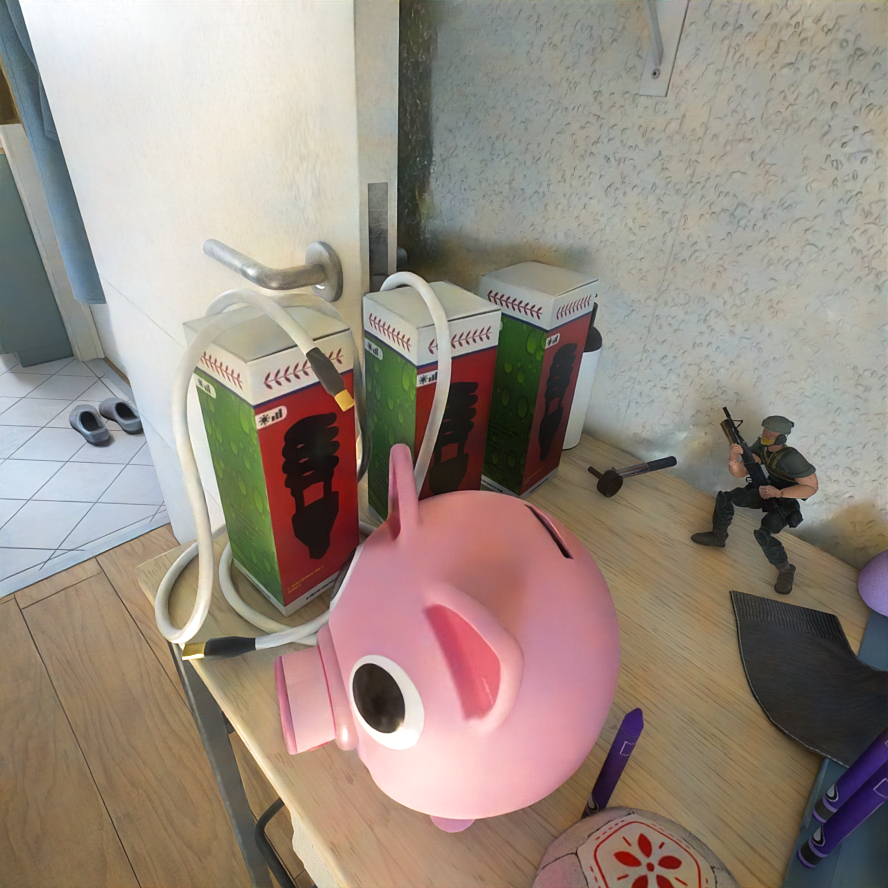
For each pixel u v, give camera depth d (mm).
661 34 411
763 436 395
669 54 412
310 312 311
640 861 192
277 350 267
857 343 397
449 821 253
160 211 770
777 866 261
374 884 244
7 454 1887
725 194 423
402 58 596
